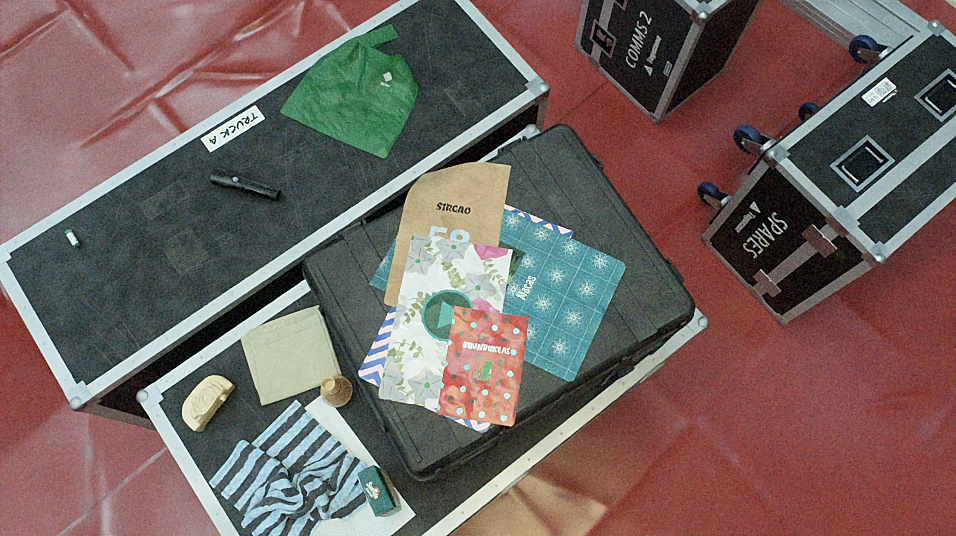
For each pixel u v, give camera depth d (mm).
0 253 1729
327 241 1762
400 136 1837
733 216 2477
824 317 2675
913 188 2072
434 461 1277
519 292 1377
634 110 2959
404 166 1810
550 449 1594
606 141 2912
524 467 1582
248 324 1685
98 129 2924
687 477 2488
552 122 2939
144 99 2970
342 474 1544
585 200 1442
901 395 2581
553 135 1490
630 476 2488
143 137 2912
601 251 1404
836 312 2681
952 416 2557
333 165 1810
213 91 2983
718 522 2440
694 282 2718
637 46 2685
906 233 2024
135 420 1869
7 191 2833
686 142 2911
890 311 2683
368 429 1609
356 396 1633
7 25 3088
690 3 2314
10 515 2440
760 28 3092
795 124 2940
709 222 2706
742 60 3039
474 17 1955
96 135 2915
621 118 2946
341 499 1538
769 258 2453
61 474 2484
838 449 2519
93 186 2841
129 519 2437
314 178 1798
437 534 1536
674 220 2800
